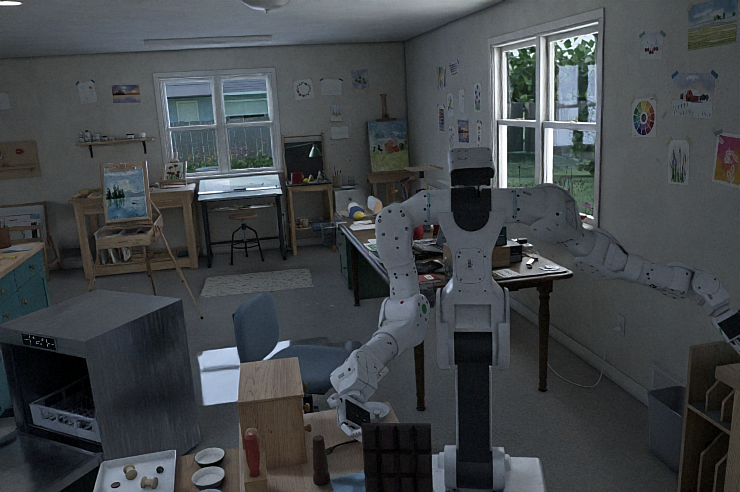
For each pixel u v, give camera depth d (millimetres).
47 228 6983
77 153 7057
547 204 1740
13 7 3788
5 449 2777
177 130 7263
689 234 2978
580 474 2850
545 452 3046
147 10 4253
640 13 3165
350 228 4909
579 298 4071
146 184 5072
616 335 3684
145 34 5524
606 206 3658
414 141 7569
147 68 7017
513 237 5004
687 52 2862
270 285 6175
